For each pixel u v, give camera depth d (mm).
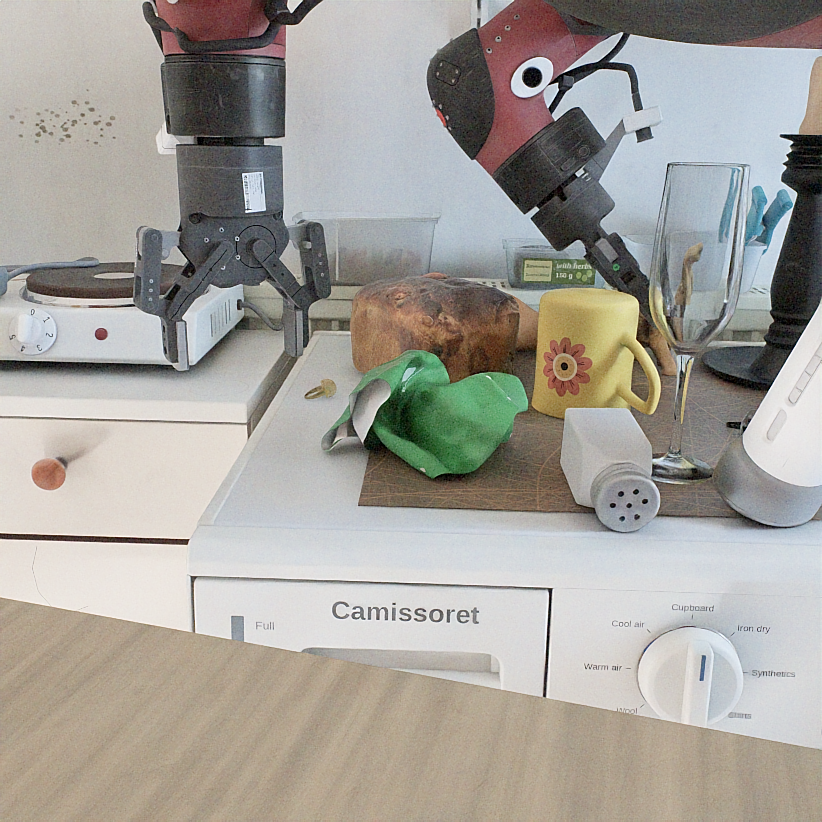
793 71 1064
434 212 1129
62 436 810
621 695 545
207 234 641
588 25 865
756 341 1063
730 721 547
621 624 535
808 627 531
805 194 852
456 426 635
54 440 812
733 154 1095
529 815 318
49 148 1121
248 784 330
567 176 872
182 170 625
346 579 534
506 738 358
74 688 384
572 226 881
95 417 799
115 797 323
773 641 534
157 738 354
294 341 702
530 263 1040
